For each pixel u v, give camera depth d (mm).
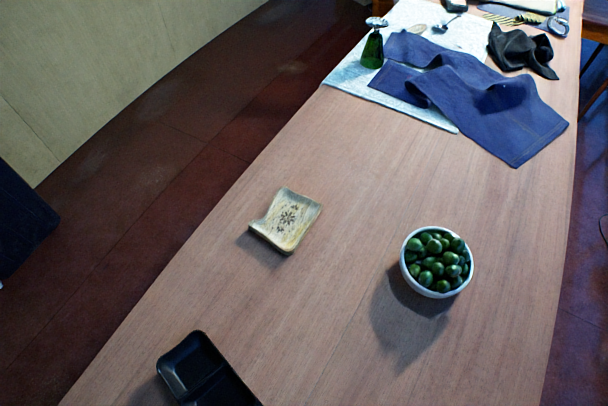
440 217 610
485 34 978
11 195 1479
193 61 2687
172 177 2007
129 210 1874
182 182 1986
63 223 1821
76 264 1679
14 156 1769
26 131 1775
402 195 636
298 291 534
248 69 2604
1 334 1460
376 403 442
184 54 2663
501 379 454
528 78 788
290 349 484
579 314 1537
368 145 705
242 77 2546
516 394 442
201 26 2678
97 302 1569
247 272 551
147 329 494
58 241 1754
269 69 2601
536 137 726
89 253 1718
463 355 476
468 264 525
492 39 956
